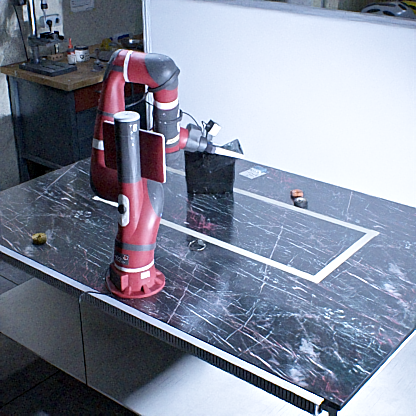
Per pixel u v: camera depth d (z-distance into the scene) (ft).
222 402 8.920
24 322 10.505
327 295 8.103
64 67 14.578
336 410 6.550
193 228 9.614
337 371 6.887
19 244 9.231
